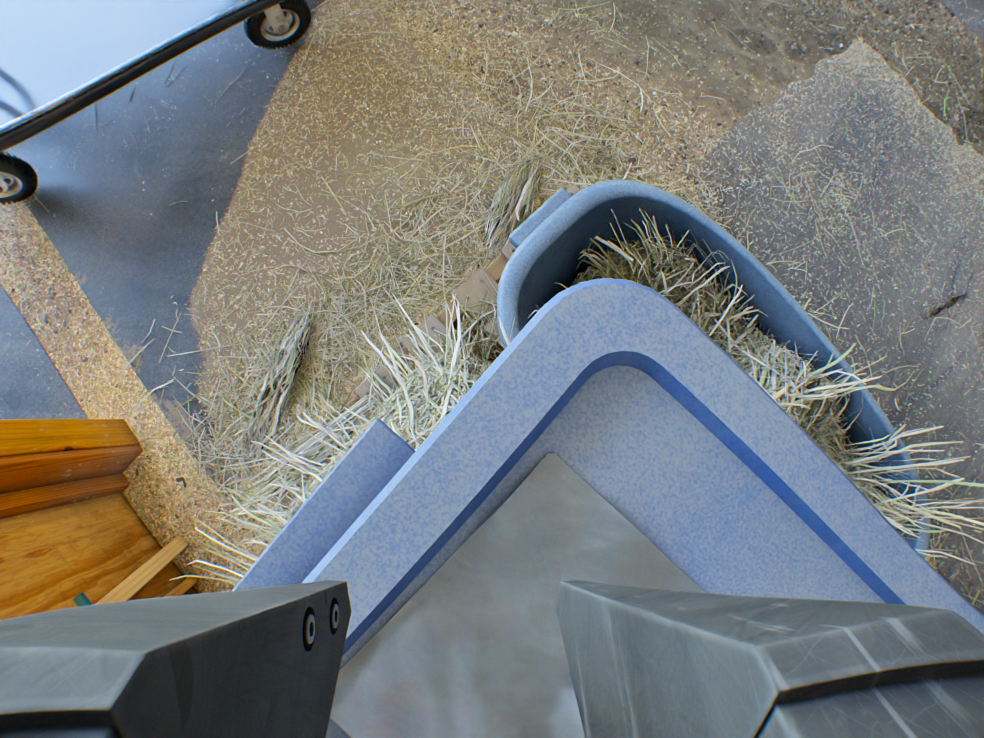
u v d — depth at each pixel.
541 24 1.372
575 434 0.268
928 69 1.433
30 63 1.000
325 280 1.268
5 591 0.729
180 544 1.151
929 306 1.334
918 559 0.259
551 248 0.898
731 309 0.961
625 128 1.337
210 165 1.288
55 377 1.211
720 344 1.008
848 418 0.945
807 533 0.268
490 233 1.280
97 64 1.006
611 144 1.337
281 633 0.069
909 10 1.455
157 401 1.220
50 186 1.265
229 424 1.223
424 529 0.251
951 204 1.380
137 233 1.261
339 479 0.280
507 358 0.261
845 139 1.381
